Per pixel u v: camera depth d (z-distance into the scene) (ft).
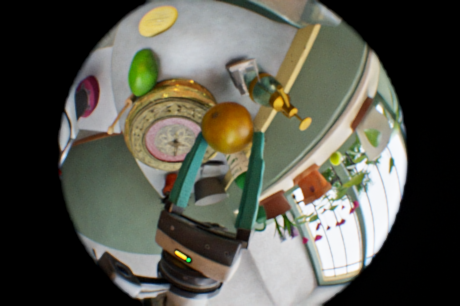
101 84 0.351
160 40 0.264
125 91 0.384
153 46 0.274
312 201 0.849
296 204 2.506
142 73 0.282
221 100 0.780
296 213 2.156
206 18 0.244
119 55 0.164
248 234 0.215
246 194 0.276
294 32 0.358
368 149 0.396
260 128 0.991
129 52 0.203
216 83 0.653
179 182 0.350
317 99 0.533
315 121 0.588
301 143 0.720
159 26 0.165
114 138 2.155
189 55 0.429
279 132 0.908
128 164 1.980
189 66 0.488
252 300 0.698
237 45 0.456
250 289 0.976
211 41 0.395
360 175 0.434
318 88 0.499
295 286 0.801
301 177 0.993
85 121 0.399
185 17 0.194
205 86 0.643
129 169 1.923
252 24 0.326
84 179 0.831
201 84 0.621
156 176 1.211
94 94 0.304
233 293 0.865
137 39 0.165
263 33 0.391
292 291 0.684
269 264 1.337
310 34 0.270
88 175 1.012
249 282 1.127
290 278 1.031
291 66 0.552
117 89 0.331
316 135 0.599
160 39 0.258
